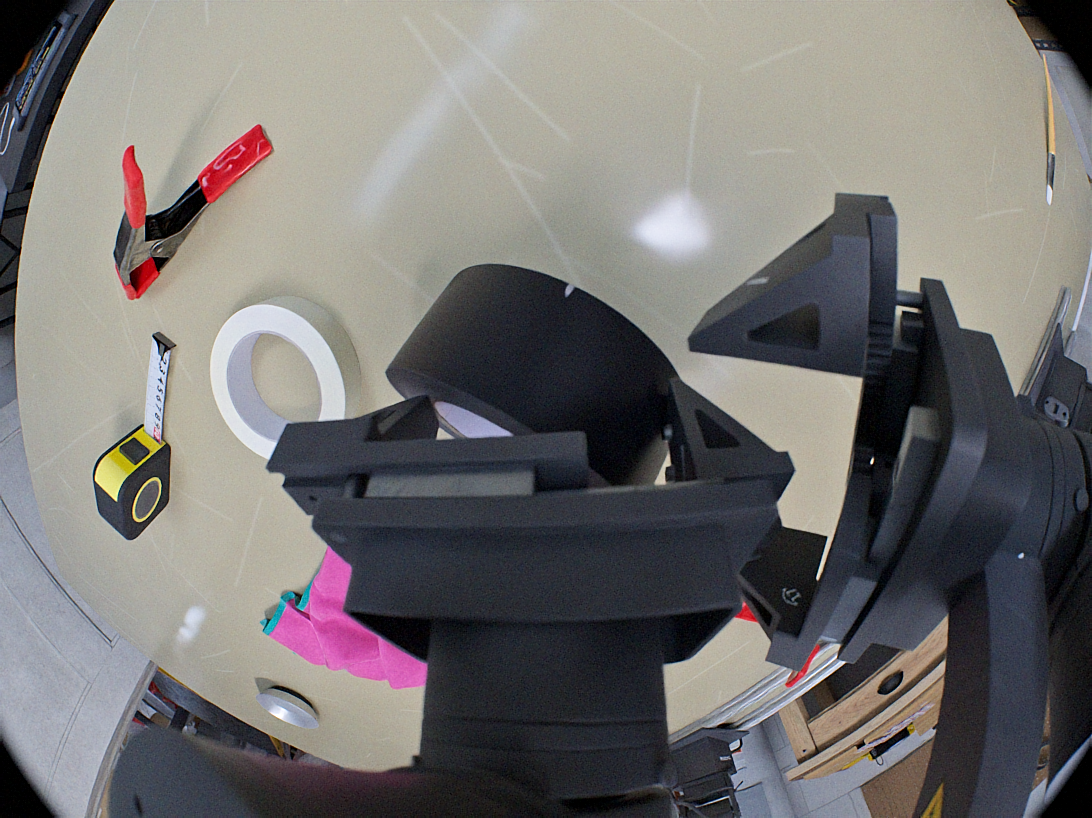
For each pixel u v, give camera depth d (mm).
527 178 219
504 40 180
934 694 646
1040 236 204
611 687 67
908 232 227
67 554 367
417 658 110
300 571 343
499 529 82
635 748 60
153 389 252
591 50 184
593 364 134
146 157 175
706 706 488
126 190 119
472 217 228
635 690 68
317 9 152
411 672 354
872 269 73
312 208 217
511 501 85
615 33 178
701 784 435
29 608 312
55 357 229
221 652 426
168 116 164
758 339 90
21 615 276
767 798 924
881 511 78
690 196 225
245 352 242
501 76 191
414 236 231
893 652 1188
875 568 79
